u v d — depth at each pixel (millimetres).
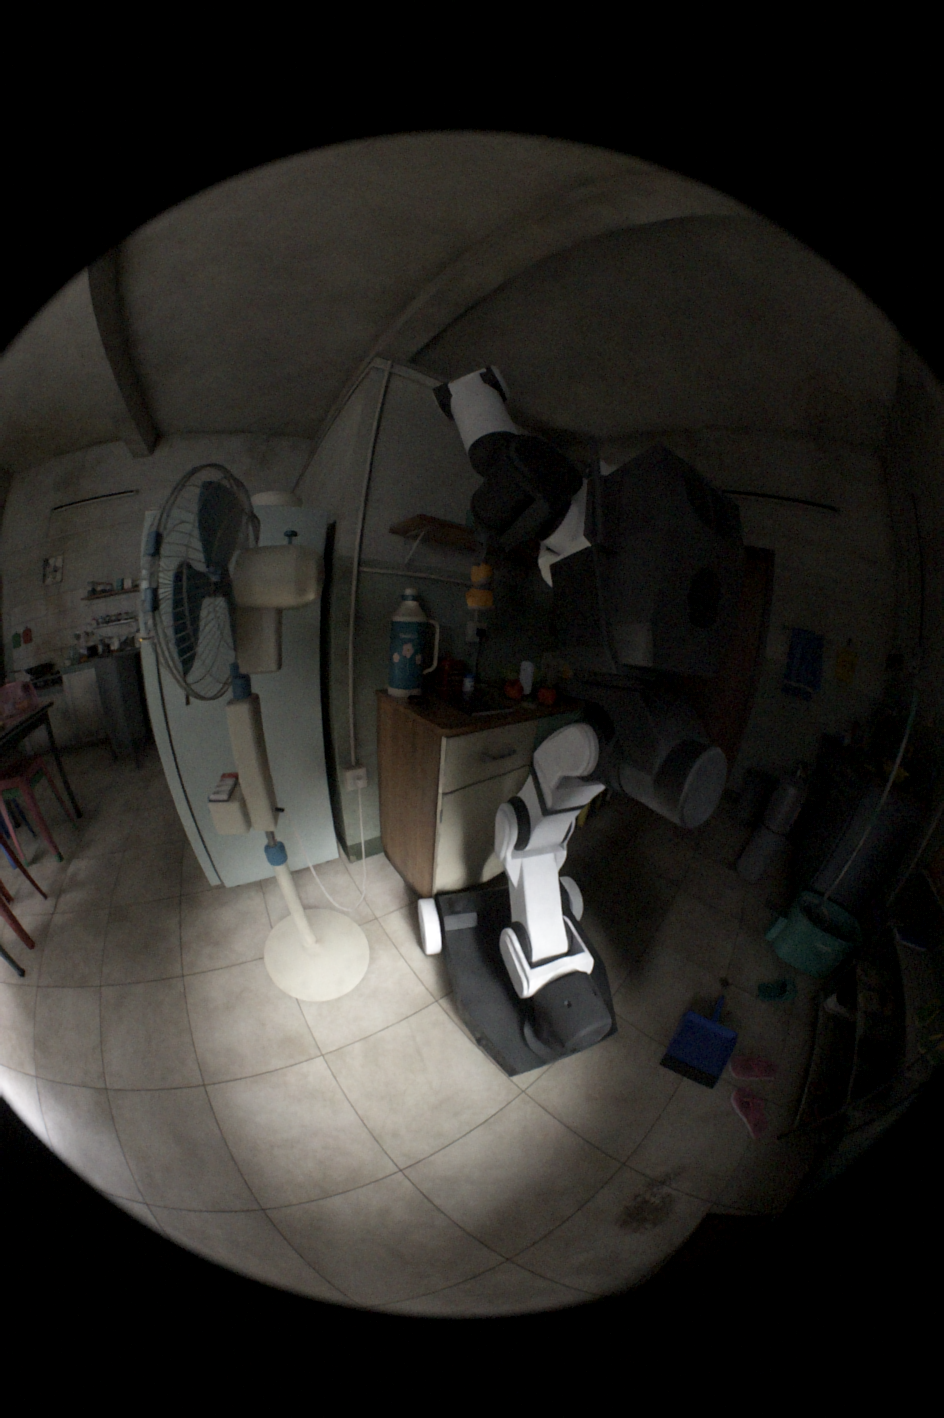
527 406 1829
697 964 728
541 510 315
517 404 1821
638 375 1038
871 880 405
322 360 1111
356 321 768
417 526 832
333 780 1193
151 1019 302
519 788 1077
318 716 996
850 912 465
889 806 390
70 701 1275
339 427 834
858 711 935
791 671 1349
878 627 684
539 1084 433
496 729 892
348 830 1192
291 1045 459
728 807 1830
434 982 770
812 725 1287
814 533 941
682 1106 239
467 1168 193
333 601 905
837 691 1081
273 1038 459
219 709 763
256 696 513
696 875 1206
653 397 1217
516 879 733
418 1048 543
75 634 1379
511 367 1315
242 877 938
